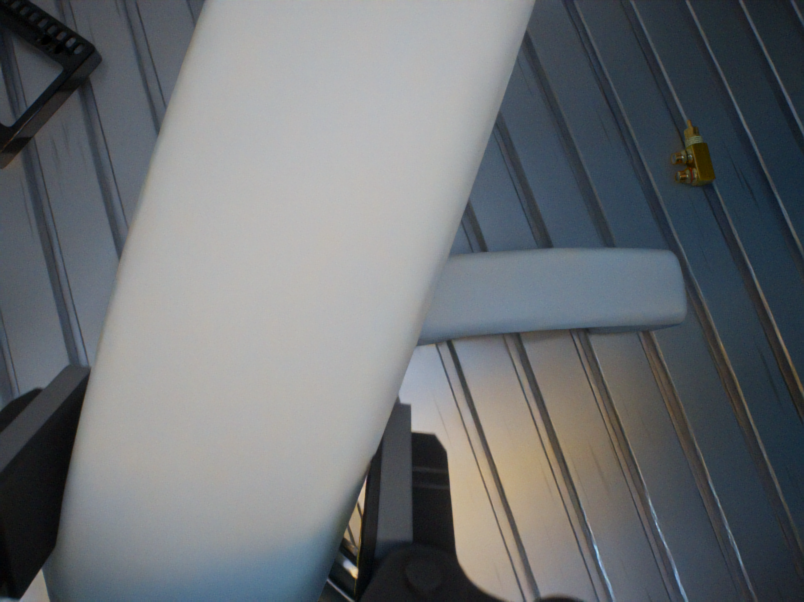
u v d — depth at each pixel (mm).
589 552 384
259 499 93
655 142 429
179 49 413
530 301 343
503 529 383
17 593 92
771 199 435
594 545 374
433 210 89
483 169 414
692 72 443
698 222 420
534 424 385
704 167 415
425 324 345
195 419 89
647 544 376
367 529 86
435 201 88
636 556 374
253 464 91
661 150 428
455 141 88
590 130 427
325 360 89
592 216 427
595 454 384
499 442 381
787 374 412
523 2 92
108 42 410
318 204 85
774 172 433
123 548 96
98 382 92
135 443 91
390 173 86
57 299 376
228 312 87
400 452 102
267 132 84
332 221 86
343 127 84
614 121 443
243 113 84
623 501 380
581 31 449
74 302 375
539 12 441
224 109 84
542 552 370
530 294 343
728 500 386
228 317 87
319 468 93
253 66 84
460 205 93
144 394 90
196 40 87
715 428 394
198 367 88
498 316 342
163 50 412
